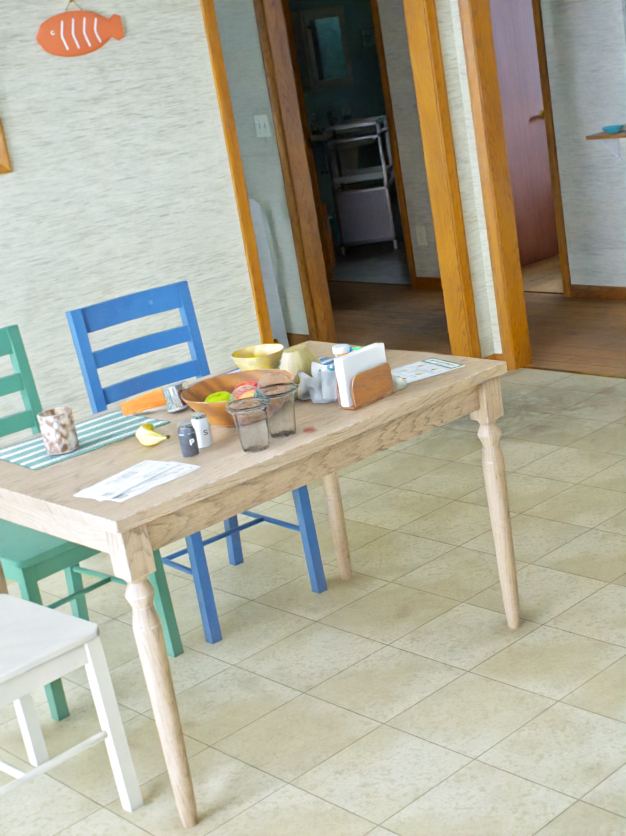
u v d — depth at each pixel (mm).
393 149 8282
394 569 4193
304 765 3142
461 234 6074
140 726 3435
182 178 4995
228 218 5164
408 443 5422
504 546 3599
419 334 7267
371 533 4518
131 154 4830
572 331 6858
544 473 4856
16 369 3844
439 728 3220
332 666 3612
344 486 5020
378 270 9331
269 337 5360
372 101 11623
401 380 3320
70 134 4650
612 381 5880
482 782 2969
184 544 4661
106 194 4776
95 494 2835
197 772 3178
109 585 4391
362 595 4035
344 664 3613
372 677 3519
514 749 3083
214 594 4199
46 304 4658
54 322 4687
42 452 3235
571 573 3981
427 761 3085
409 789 2983
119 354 4030
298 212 7042
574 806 2833
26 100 4520
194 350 4184
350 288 8828
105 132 4746
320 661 3650
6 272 4539
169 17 4878
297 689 3512
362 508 4764
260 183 7186
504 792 2920
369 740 3211
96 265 4780
